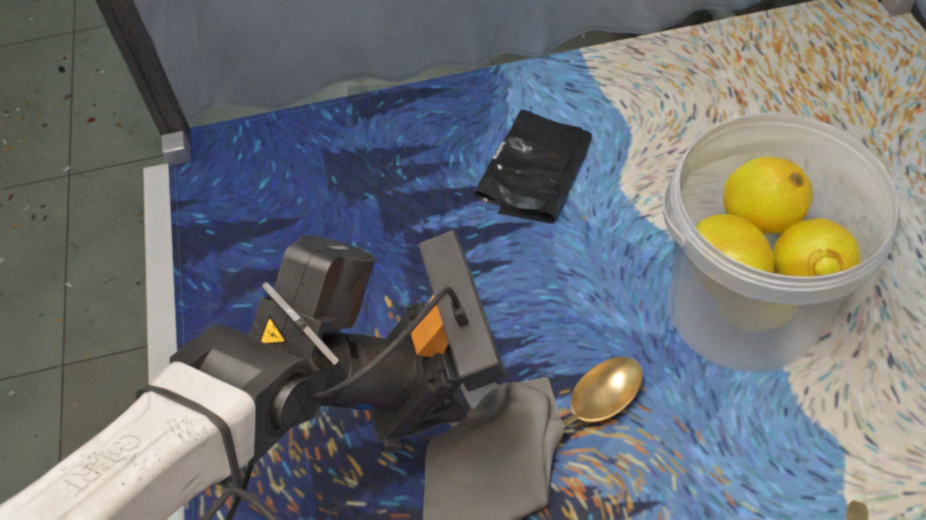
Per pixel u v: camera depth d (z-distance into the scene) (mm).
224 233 1036
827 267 794
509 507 809
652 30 1187
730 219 829
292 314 613
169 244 1035
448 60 1170
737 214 855
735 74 1140
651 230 1006
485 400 827
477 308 645
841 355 903
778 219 830
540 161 1050
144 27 1000
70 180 2246
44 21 2611
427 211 1039
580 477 845
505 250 1001
